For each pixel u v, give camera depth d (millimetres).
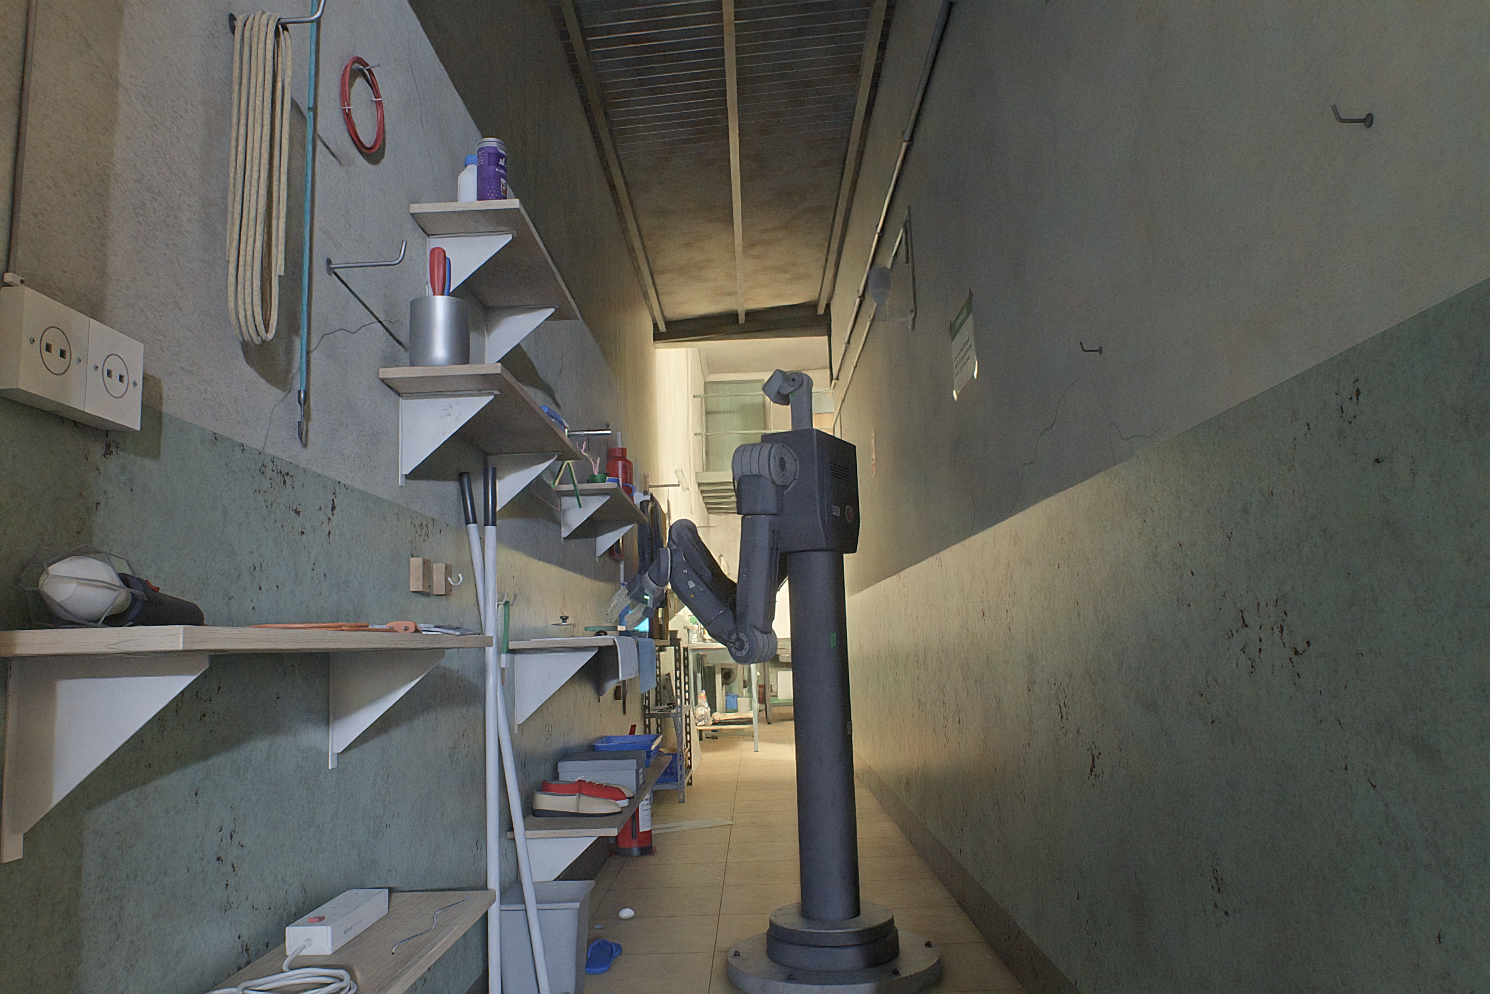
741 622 2605
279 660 1372
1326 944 1111
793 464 2679
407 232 1973
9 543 871
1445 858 908
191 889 1131
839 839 2640
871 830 4618
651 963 2780
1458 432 875
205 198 1221
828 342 7213
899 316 4064
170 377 1134
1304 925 1157
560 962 2290
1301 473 1136
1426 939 937
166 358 1127
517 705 2717
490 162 2036
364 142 1757
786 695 11339
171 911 1089
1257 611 1250
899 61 3796
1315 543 1113
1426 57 891
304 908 1412
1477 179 836
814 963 2517
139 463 1069
